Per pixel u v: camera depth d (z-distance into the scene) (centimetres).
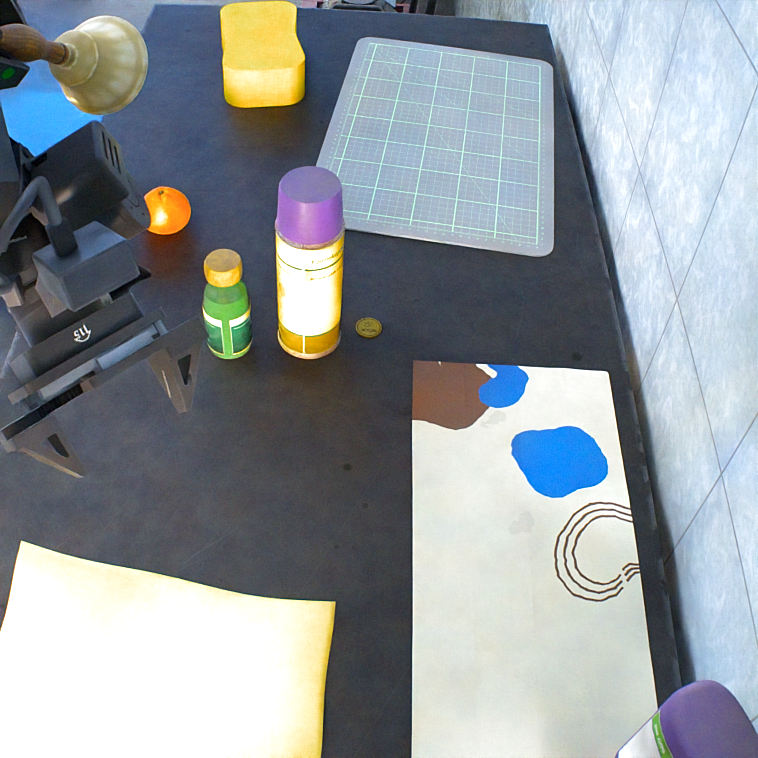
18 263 55.7
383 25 141.0
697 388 77.6
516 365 93.7
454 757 65.6
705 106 78.1
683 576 76.7
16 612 72.0
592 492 83.0
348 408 89.0
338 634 72.7
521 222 108.8
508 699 69.1
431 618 73.9
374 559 77.8
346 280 101.1
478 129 121.7
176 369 60.0
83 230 48.3
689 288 81.1
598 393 91.4
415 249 105.1
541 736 66.8
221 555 77.3
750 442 65.6
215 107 123.3
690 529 76.3
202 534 78.6
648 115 95.2
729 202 72.3
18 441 55.0
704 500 73.8
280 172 113.8
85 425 86.0
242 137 118.6
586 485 83.5
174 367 59.8
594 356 95.0
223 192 110.7
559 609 74.7
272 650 71.4
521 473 84.3
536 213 110.1
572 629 73.4
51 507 79.4
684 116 83.7
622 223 104.2
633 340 97.7
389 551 78.4
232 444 85.4
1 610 72.0
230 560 77.0
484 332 96.7
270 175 113.3
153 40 135.6
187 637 71.7
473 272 102.9
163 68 130.0
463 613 74.3
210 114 122.1
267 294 99.1
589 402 90.6
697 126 80.1
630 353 98.6
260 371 91.7
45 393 54.8
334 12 143.4
